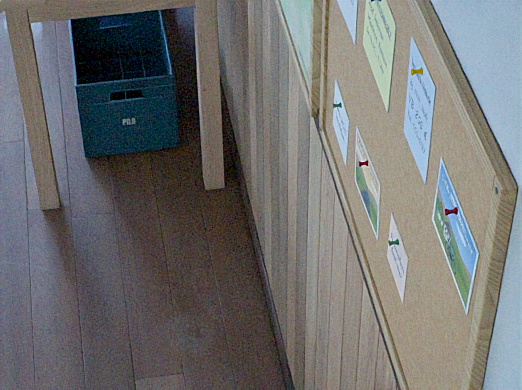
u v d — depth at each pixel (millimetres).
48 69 4277
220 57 4014
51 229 3704
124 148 3926
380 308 1861
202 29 3411
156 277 3559
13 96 4171
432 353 1587
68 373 3306
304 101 2433
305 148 2493
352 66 1867
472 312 1377
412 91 1517
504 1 1178
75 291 3521
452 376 1500
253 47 3130
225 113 4004
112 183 3851
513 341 1281
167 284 3538
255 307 3472
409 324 1698
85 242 3663
